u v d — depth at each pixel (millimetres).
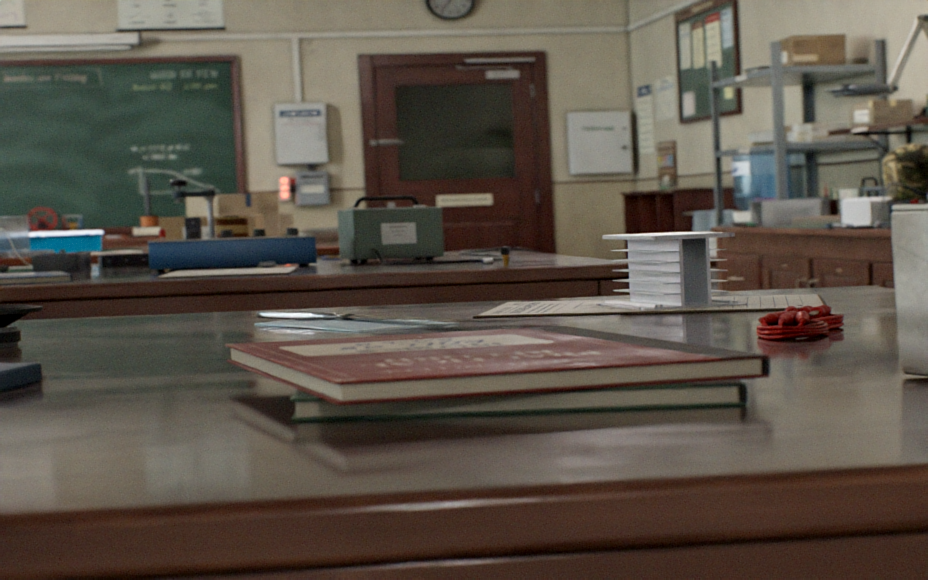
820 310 1334
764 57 8874
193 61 11105
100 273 3348
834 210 7543
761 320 1267
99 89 11044
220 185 11176
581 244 11540
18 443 804
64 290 2809
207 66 11129
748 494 639
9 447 790
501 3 11390
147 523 611
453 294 2904
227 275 2972
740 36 9235
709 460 680
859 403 850
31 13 10988
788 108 8566
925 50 6950
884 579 656
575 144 11349
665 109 10751
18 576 606
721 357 870
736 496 639
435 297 2900
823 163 8139
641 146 11371
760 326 1265
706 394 858
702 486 640
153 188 11119
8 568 604
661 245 1641
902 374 979
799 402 862
